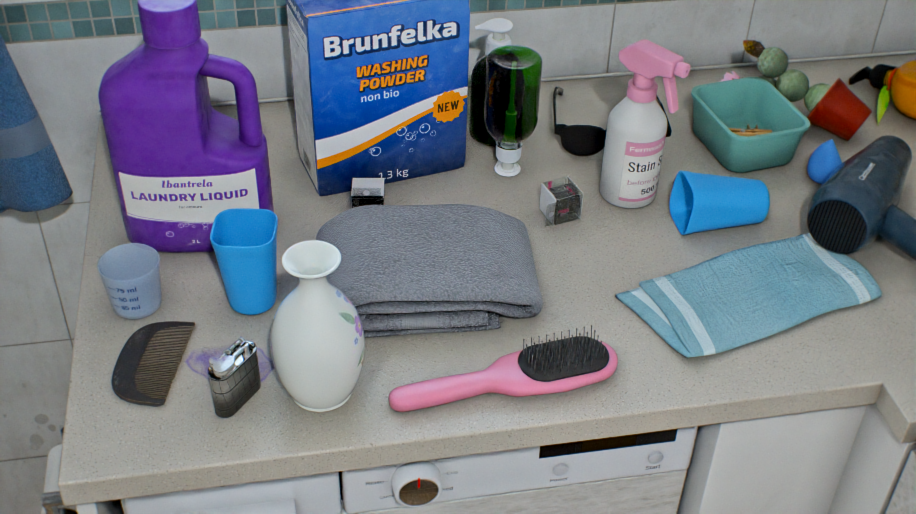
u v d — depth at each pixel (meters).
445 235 1.207
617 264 1.252
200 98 1.144
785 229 1.309
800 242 1.273
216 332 1.153
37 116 1.371
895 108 1.523
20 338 1.682
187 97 1.126
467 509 1.213
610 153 1.302
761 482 1.222
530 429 1.066
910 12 1.602
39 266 1.606
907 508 1.109
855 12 1.585
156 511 1.118
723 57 1.592
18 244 1.576
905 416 1.084
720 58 1.593
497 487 1.192
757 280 1.220
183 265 1.234
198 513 1.127
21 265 1.599
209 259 1.243
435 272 1.158
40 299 1.643
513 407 1.081
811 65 1.610
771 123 1.447
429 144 1.347
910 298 1.218
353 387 1.064
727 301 1.193
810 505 1.267
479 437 1.060
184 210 1.209
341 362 1.021
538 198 1.345
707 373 1.123
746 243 1.287
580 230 1.299
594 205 1.337
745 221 1.290
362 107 1.280
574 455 1.182
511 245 1.213
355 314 1.032
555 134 1.455
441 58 1.280
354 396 1.087
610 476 1.216
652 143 1.276
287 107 1.491
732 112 1.476
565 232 1.295
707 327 1.159
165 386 1.085
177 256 1.246
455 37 1.270
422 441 1.049
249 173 1.196
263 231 1.165
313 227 1.292
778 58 1.443
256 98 1.177
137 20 1.398
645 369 1.125
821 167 1.357
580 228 1.302
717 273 1.227
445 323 1.145
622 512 1.268
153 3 1.095
